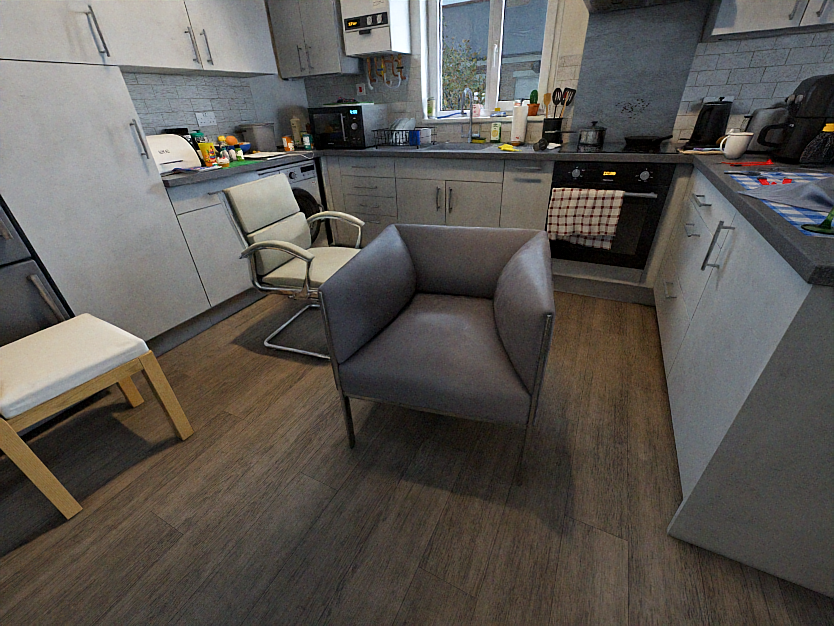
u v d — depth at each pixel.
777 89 1.951
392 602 0.985
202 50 2.099
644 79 2.172
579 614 0.944
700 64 2.038
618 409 1.553
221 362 1.967
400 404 1.240
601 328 2.097
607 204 1.987
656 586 0.991
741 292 0.964
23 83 1.338
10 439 1.051
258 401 1.690
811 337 0.707
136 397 1.683
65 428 1.593
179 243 1.958
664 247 2.051
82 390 1.170
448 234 1.504
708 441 0.964
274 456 1.417
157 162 1.983
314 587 1.023
